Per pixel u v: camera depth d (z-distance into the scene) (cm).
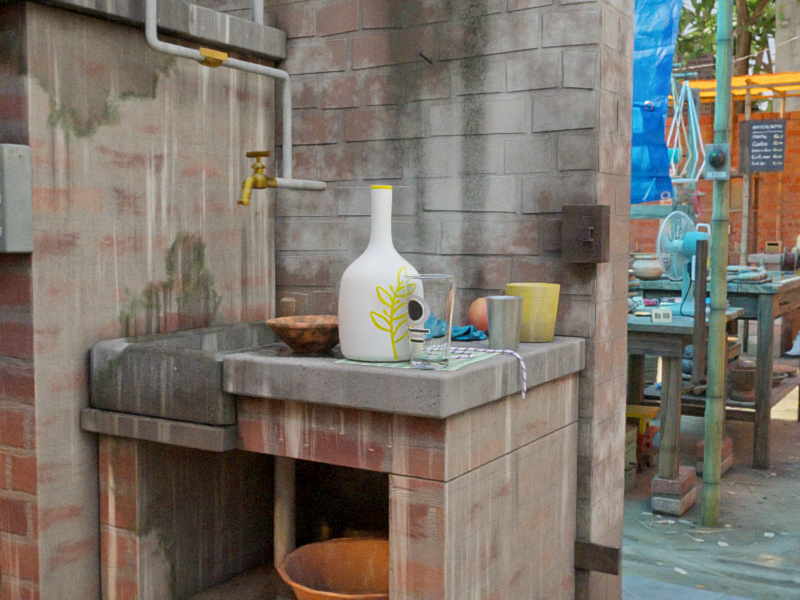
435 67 216.7
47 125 182.3
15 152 175.3
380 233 162.9
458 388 151.9
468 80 212.6
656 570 288.4
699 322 330.6
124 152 199.0
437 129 217.7
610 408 212.5
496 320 176.3
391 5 221.8
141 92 202.4
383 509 231.9
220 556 212.2
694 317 331.3
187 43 213.5
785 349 798.5
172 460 198.1
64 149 185.9
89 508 195.0
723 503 360.1
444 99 216.6
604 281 205.3
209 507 208.5
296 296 241.4
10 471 187.9
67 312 188.2
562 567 199.6
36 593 186.1
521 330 191.9
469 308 206.6
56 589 188.7
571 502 202.5
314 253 238.0
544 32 202.9
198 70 216.8
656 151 224.7
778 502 361.8
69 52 186.0
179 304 214.8
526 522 181.9
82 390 192.2
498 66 208.9
